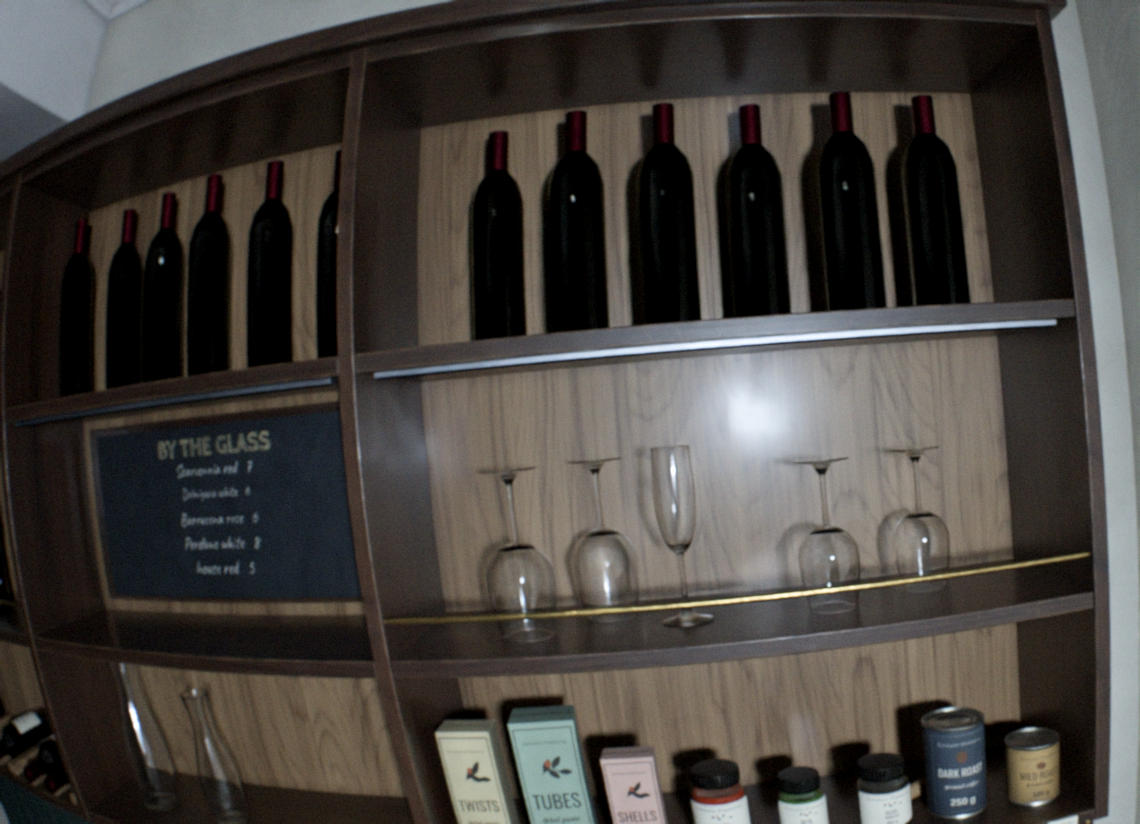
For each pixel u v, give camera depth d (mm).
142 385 777
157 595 992
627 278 1172
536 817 932
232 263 1045
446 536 1118
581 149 1027
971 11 987
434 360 865
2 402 698
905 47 1070
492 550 1131
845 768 1225
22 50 639
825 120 1228
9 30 554
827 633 946
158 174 946
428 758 907
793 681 1212
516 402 1141
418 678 937
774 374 1211
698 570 1188
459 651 900
